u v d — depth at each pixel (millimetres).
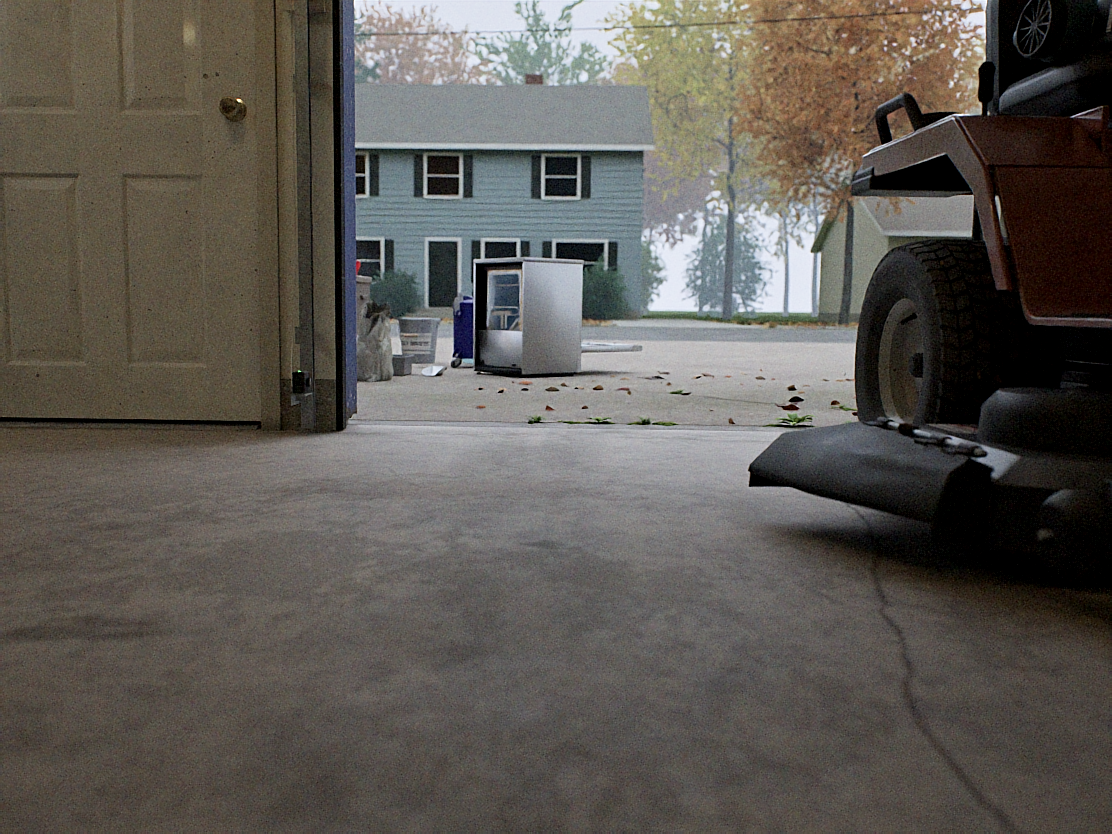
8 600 1246
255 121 2886
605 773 802
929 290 1909
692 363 6884
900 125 25173
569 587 1335
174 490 1989
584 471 2282
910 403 2176
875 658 1076
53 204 2929
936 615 1231
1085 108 1931
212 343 2954
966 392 1851
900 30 23019
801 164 25983
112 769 799
